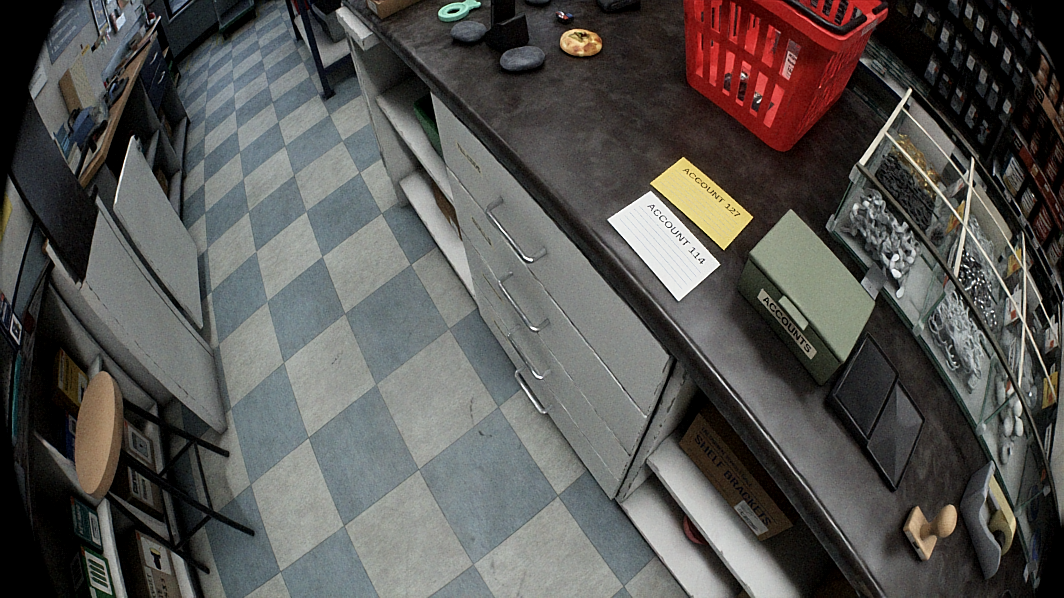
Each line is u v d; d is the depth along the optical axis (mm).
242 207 1869
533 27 802
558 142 621
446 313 1518
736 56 566
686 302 488
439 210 1582
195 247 1611
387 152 1553
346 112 2155
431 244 1665
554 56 740
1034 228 887
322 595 1058
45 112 692
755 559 673
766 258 442
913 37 1399
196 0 3085
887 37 1566
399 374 1414
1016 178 931
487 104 674
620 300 549
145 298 987
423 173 1684
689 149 610
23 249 556
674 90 684
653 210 551
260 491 1207
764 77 713
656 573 1094
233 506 1171
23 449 294
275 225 1780
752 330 468
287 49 2743
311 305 1557
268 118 2251
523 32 742
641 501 1085
